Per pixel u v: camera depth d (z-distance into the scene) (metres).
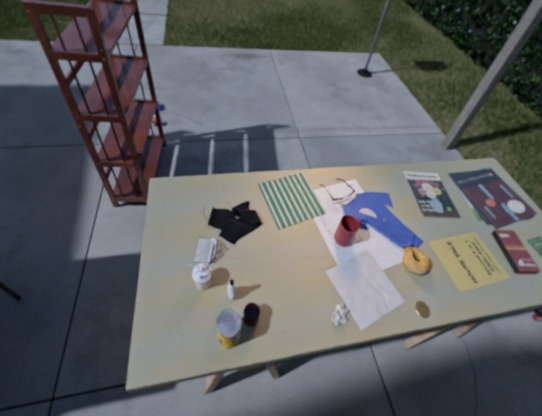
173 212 1.173
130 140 1.672
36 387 1.387
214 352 0.881
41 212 1.964
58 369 1.443
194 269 0.961
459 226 1.322
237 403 1.448
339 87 3.503
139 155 1.849
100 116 1.546
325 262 1.120
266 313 0.972
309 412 1.463
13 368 1.421
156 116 2.285
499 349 1.782
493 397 1.612
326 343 0.938
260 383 1.513
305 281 1.061
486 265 1.206
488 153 3.039
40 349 1.484
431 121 3.293
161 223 1.135
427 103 3.540
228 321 0.842
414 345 1.669
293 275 1.070
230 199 1.251
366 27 4.743
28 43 3.234
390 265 1.148
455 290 1.116
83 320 1.590
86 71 3.043
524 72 3.824
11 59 3.006
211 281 1.016
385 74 3.868
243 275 1.045
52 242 1.843
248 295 1.002
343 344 0.943
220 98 3.048
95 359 1.487
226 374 1.519
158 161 2.276
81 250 1.835
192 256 1.066
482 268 1.194
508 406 1.594
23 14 3.547
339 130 2.966
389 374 1.617
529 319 1.932
